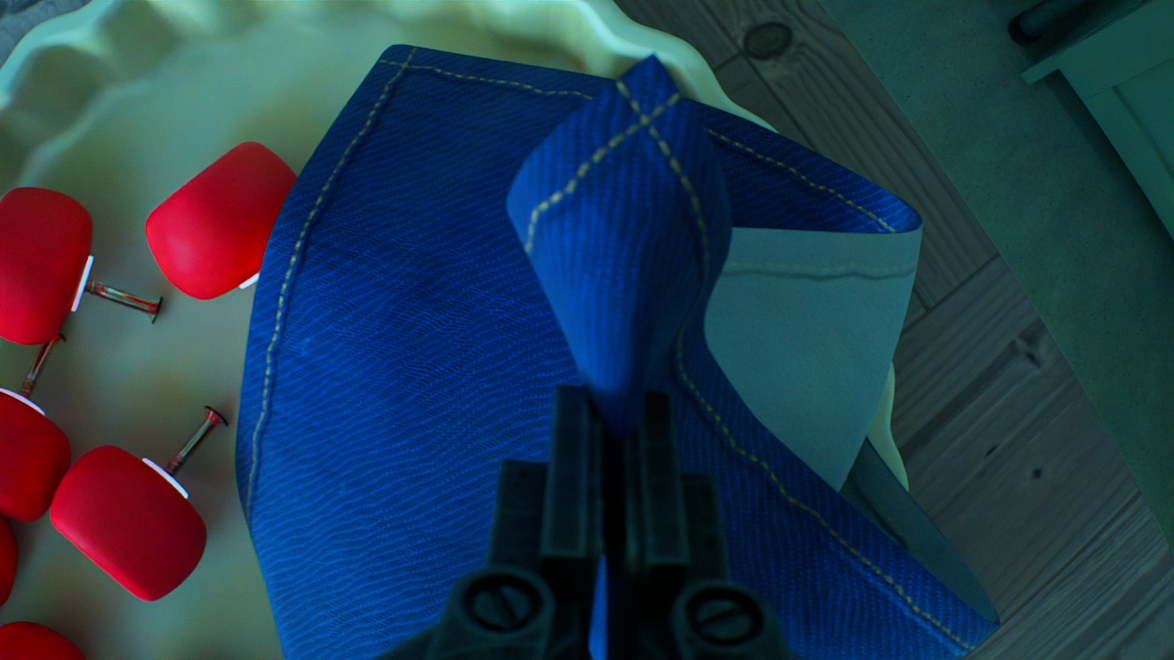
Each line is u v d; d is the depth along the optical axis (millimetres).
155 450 222
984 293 243
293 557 188
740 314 170
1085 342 1009
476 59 202
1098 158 1022
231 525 222
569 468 117
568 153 122
